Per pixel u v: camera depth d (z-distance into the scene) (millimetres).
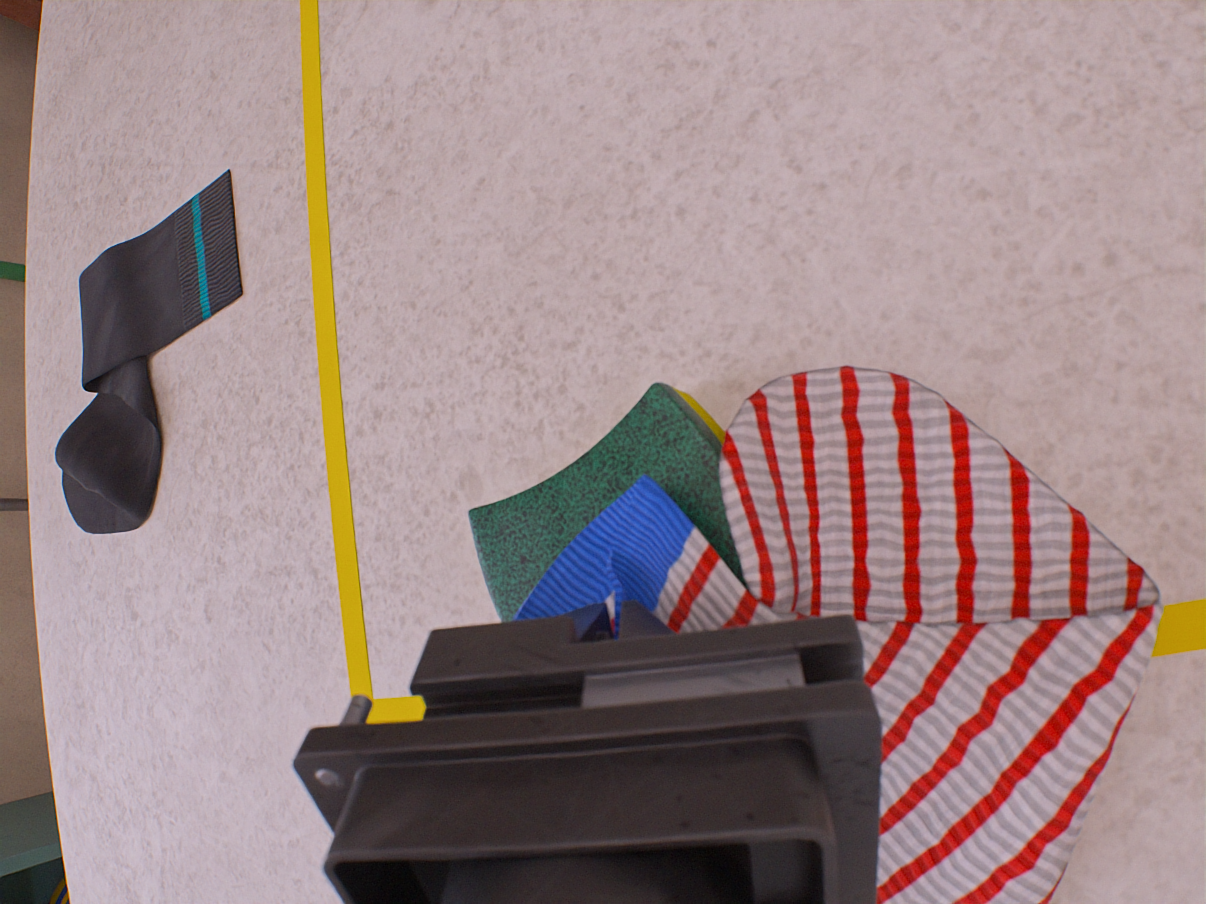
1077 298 191
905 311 212
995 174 202
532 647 146
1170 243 180
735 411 233
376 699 294
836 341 220
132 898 372
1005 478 192
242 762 331
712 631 141
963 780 183
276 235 341
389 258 306
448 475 284
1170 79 181
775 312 229
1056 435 191
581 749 125
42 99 483
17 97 1127
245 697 332
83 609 404
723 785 114
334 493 311
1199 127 177
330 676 307
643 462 217
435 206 296
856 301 218
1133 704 178
